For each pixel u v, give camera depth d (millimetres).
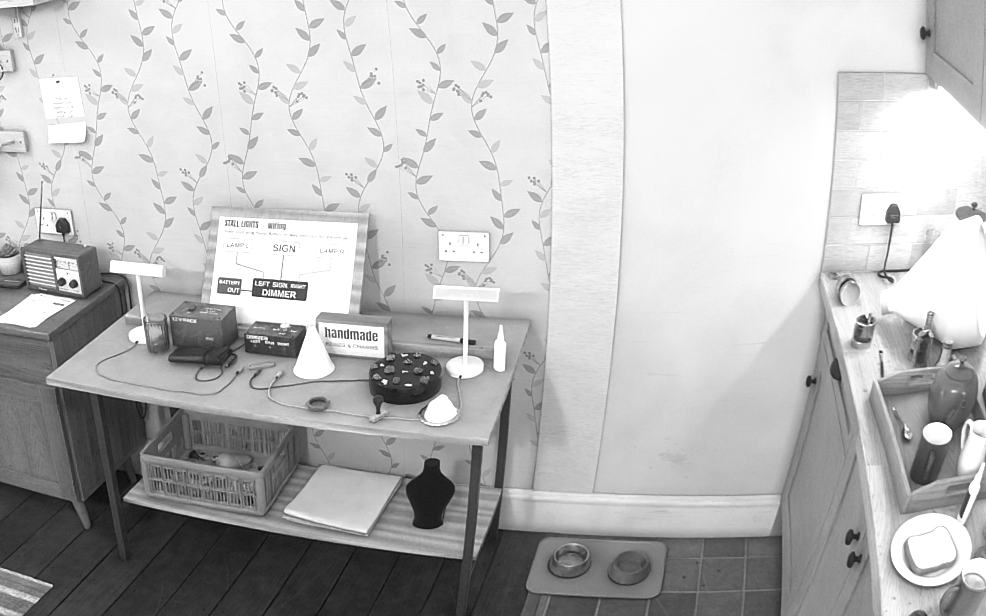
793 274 1946
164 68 2808
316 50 2546
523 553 2422
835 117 1805
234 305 2680
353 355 2385
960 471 954
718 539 2154
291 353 2441
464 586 2163
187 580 2641
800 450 1915
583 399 2353
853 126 1771
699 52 1989
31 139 3138
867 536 1017
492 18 2267
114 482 2712
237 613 2452
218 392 2333
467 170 2403
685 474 2217
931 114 1620
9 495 3228
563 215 2280
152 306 2909
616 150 2163
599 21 2112
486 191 2388
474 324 2435
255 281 2664
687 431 2195
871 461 1155
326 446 2851
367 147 2540
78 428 2866
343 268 2538
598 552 2308
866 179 1771
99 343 2705
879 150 1736
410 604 2336
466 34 2315
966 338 1238
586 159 2213
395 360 2242
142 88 2865
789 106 1877
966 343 1248
